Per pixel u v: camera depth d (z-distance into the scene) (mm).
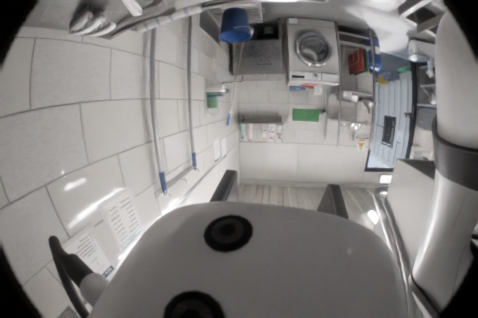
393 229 318
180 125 956
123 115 526
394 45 1418
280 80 2185
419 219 223
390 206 356
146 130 668
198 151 1226
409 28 858
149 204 694
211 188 1521
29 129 178
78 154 347
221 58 1582
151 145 710
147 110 661
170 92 820
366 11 963
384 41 1438
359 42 1562
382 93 3470
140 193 638
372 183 2355
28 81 146
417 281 63
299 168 2601
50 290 144
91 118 386
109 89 439
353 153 2336
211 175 1513
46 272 160
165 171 828
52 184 254
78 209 335
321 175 2556
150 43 552
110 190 476
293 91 2282
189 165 1095
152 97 624
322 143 2410
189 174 1097
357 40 1522
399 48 1431
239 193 2533
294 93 2287
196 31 985
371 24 1167
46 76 198
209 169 1470
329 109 2240
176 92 877
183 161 1014
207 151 1400
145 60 588
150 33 569
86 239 341
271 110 2432
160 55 680
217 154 1647
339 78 1613
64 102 278
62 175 290
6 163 111
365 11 970
